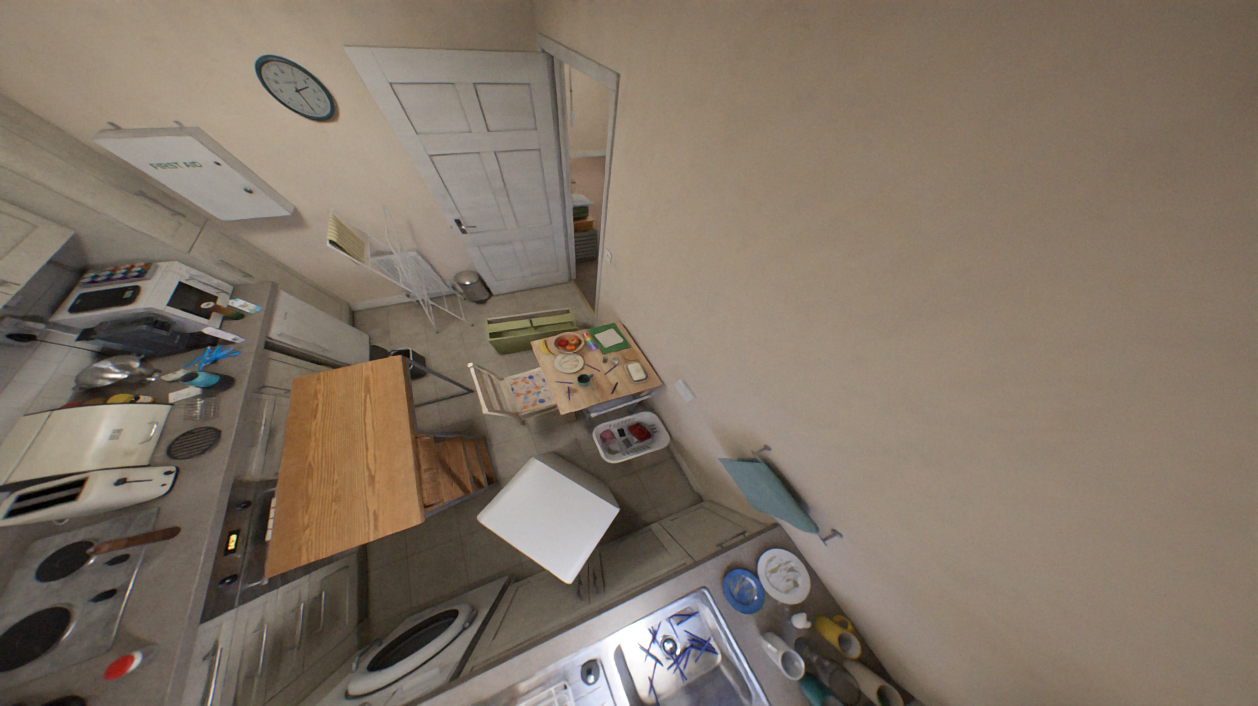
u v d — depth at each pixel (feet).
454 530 5.557
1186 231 0.830
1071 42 0.868
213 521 3.248
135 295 4.027
